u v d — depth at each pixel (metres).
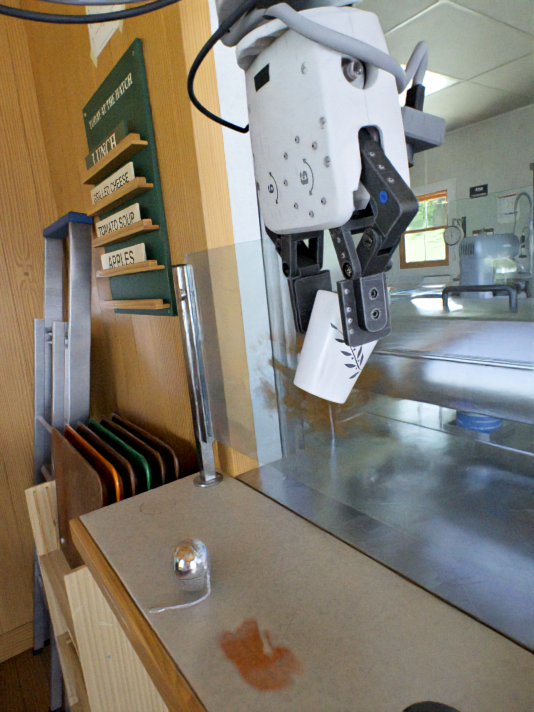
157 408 1.196
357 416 1.117
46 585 1.293
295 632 0.508
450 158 4.995
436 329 0.815
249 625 0.525
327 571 0.604
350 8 0.226
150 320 1.123
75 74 1.229
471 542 0.628
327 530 0.692
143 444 1.041
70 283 1.305
